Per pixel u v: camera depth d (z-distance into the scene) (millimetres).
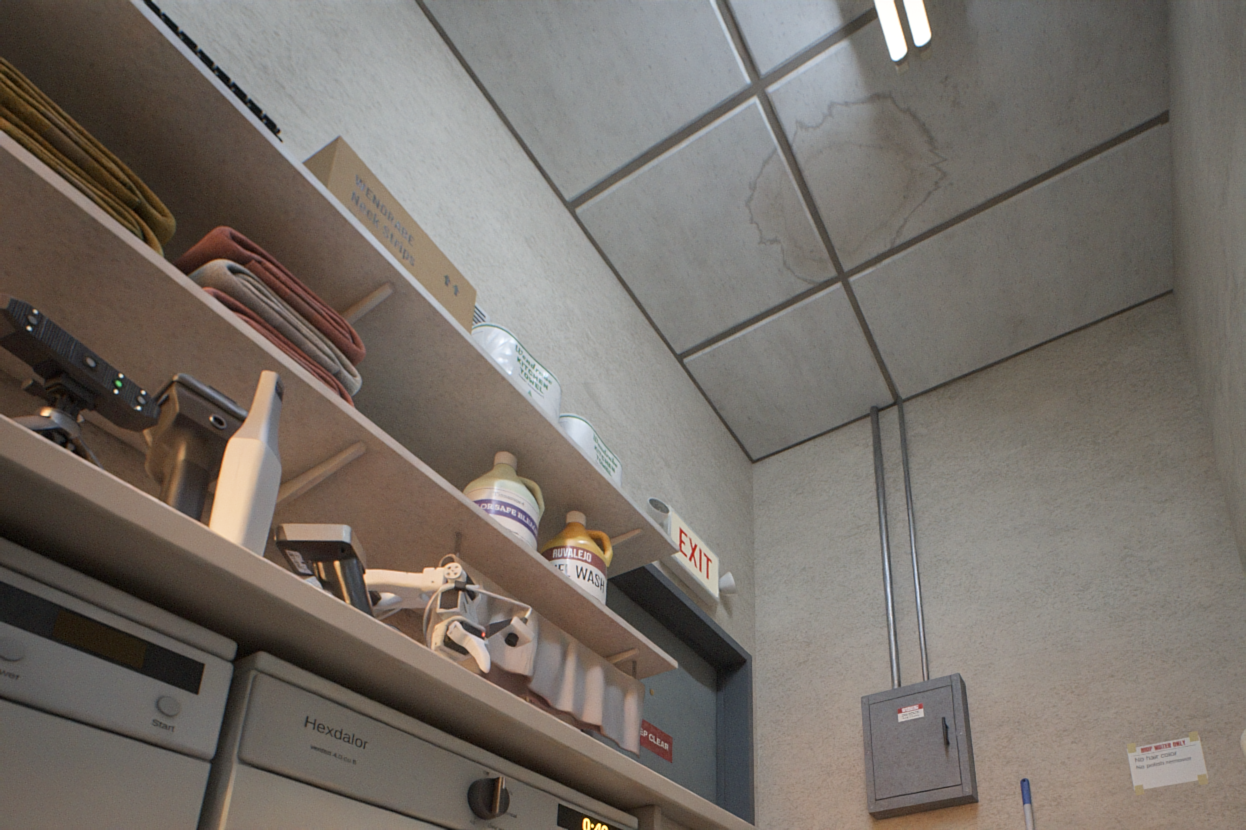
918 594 2859
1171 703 2389
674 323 2822
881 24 2004
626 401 2584
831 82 2151
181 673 678
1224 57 1571
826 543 3170
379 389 1503
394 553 1452
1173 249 2595
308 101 1621
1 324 635
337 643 779
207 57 1084
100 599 635
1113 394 2766
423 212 1872
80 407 688
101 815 613
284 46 1590
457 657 1033
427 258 1427
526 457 1676
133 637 649
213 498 1309
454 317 1469
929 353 2967
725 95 2174
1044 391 2898
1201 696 2355
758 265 2628
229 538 708
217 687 704
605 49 2067
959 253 2609
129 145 1107
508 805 965
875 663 2909
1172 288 2748
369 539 1413
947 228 2537
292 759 748
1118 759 2415
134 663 646
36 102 901
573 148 2285
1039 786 2504
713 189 2400
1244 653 2333
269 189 1165
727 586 2917
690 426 2985
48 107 914
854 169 2355
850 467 3222
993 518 2849
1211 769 2287
